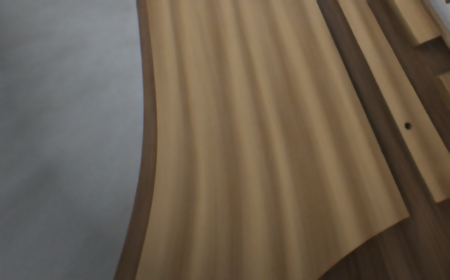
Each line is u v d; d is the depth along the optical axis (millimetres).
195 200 335
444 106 367
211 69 397
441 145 336
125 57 1281
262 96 375
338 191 324
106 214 1060
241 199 330
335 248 308
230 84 385
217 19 430
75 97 1228
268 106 368
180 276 318
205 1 446
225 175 340
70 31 1359
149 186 362
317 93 370
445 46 401
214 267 315
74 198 1092
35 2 1436
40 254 1058
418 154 334
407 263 317
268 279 307
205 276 315
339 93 368
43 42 1346
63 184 1113
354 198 320
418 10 390
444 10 397
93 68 1273
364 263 318
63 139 1169
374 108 373
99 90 1229
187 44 416
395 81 370
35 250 1064
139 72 1244
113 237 1036
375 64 382
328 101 365
